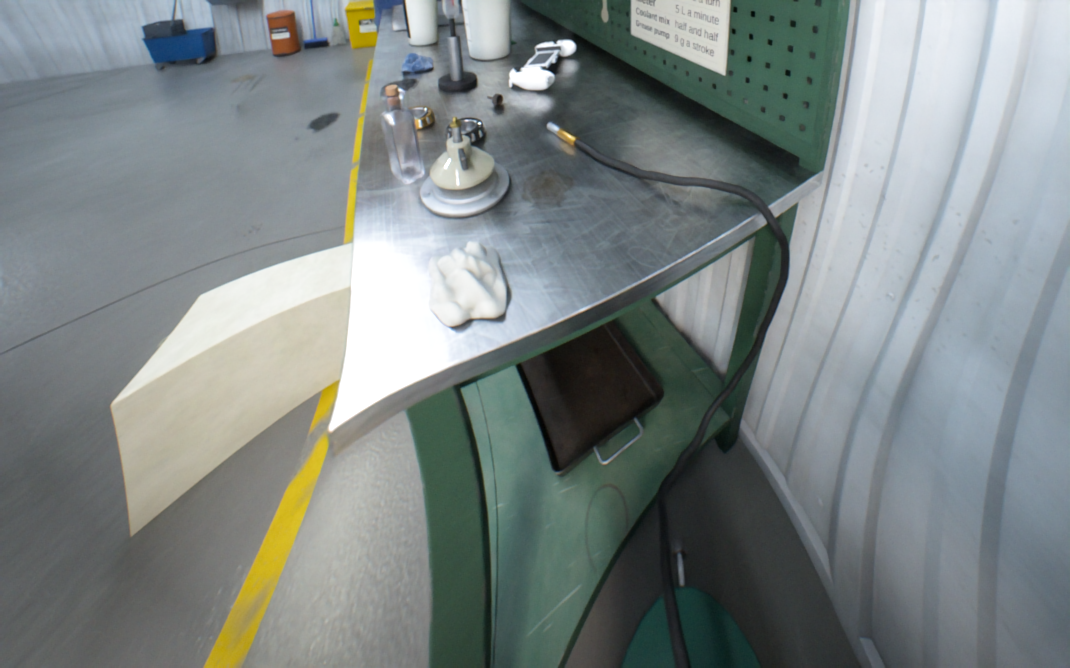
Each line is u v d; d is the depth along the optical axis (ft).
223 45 10.588
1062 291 1.003
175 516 2.191
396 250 1.201
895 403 1.431
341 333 2.633
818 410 1.829
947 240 1.261
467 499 1.013
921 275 1.342
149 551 2.125
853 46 1.673
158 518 2.201
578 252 1.292
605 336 2.902
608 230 1.410
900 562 1.553
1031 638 1.246
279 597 1.929
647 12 2.776
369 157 1.756
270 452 2.315
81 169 5.168
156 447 2.121
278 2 11.554
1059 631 1.187
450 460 0.950
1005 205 1.131
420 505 2.077
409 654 1.775
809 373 1.914
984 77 1.165
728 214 1.496
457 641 1.092
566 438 2.055
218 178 4.959
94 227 4.133
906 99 1.475
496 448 1.984
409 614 1.835
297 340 2.432
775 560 1.924
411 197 1.506
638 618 1.791
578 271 1.204
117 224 4.141
